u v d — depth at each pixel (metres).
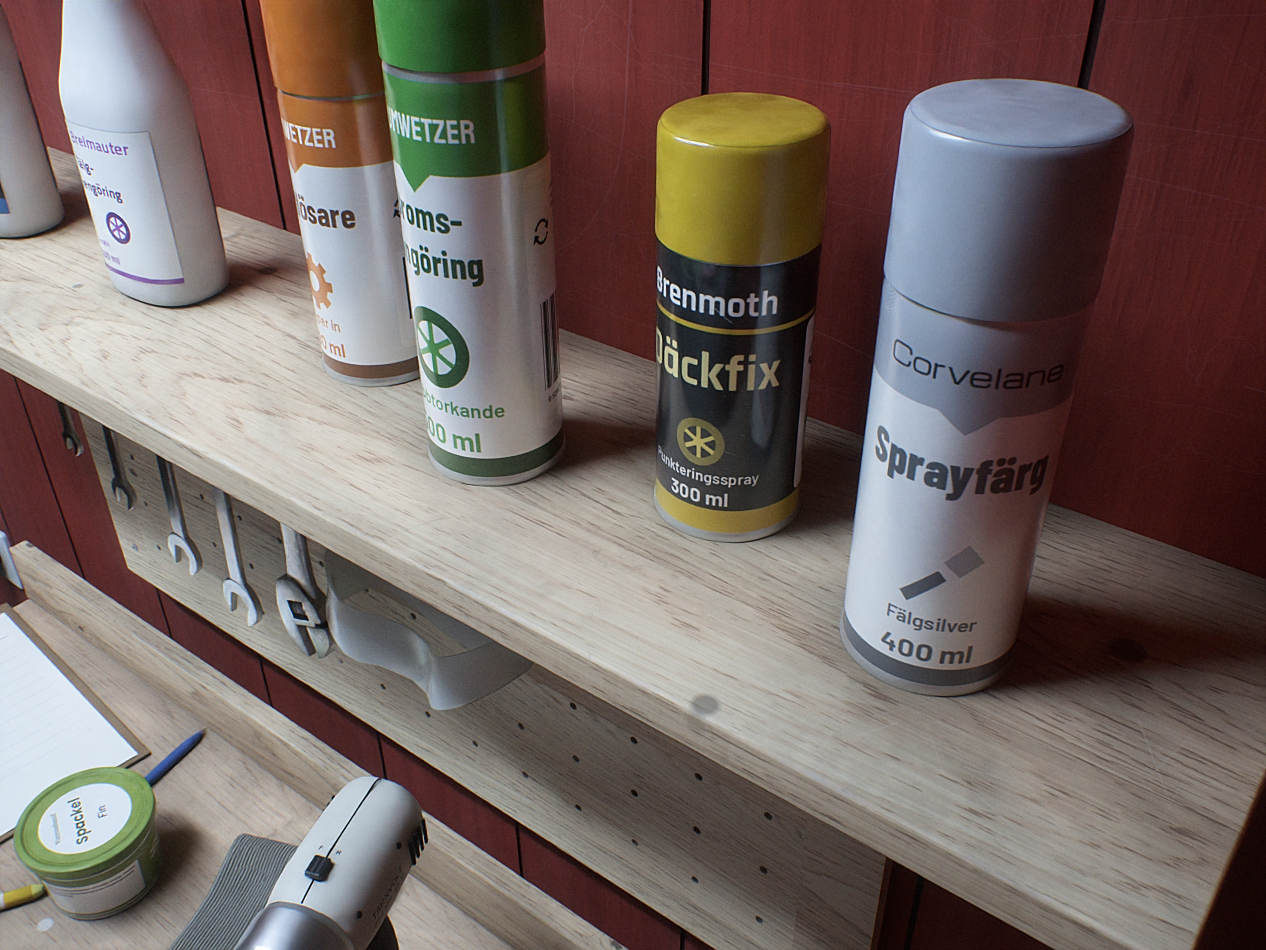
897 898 0.708
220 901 0.977
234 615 1.055
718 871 0.763
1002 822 0.375
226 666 1.197
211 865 1.016
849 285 0.531
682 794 0.748
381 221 0.563
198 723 1.153
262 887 0.983
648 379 0.612
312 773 1.034
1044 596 0.466
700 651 0.442
